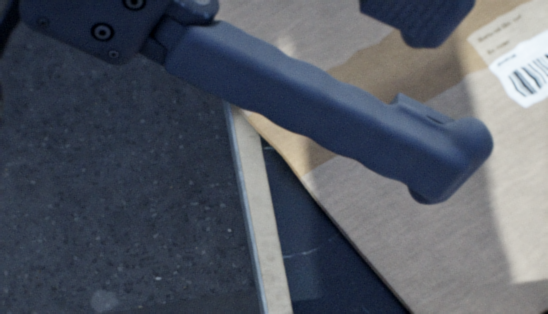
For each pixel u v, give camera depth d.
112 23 0.553
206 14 0.555
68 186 1.671
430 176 0.589
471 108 0.838
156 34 0.564
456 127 0.588
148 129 1.704
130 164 1.683
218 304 1.602
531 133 0.832
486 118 0.836
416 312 0.782
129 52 0.564
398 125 0.579
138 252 1.632
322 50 0.858
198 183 1.671
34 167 1.682
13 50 1.755
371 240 0.803
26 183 1.673
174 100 1.722
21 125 1.707
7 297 1.608
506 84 0.845
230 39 0.558
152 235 1.642
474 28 0.857
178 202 1.660
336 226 0.811
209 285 1.614
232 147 0.846
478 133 0.584
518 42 0.855
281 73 0.562
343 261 0.802
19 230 1.645
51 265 1.626
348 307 0.789
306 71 0.569
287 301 0.792
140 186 1.670
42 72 1.740
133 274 1.620
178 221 1.650
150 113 1.714
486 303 0.785
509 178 0.820
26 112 1.715
